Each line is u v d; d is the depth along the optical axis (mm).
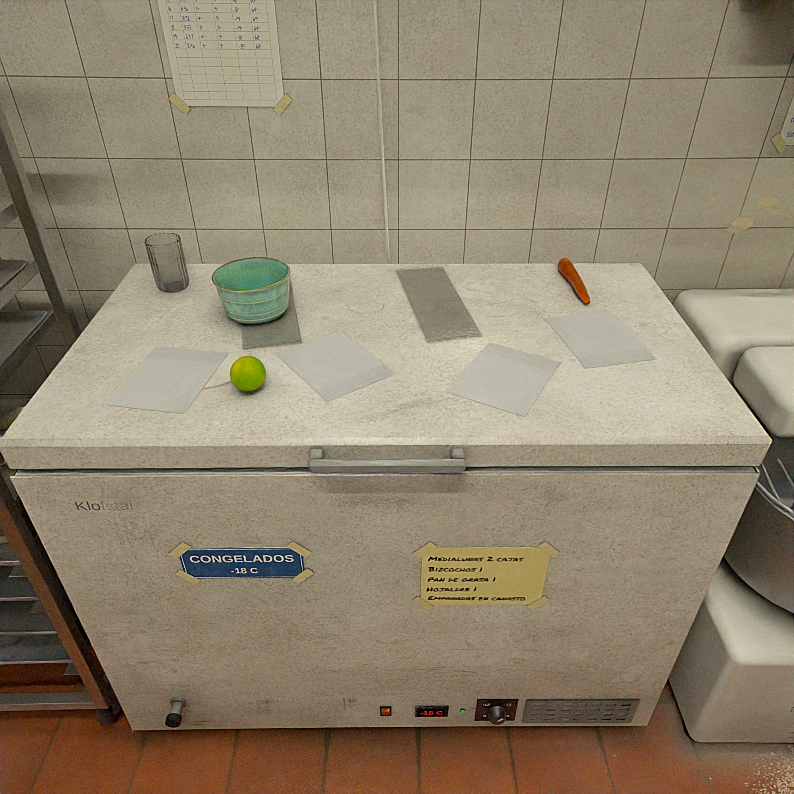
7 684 1527
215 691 1293
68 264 1476
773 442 1364
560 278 1326
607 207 1408
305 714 1350
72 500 970
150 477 944
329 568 1071
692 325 1394
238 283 1215
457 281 1314
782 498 1445
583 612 1149
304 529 1014
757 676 1220
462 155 1339
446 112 1289
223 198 1388
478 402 980
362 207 1402
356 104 1279
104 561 1054
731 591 1308
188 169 1351
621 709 1347
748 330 1315
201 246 1452
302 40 1212
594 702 1325
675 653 1227
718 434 920
